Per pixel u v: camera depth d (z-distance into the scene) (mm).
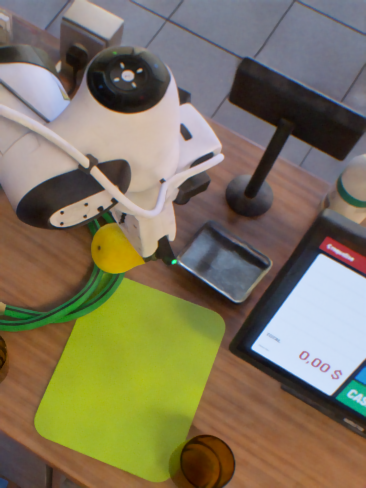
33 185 607
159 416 1033
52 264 1113
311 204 1151
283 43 2379
